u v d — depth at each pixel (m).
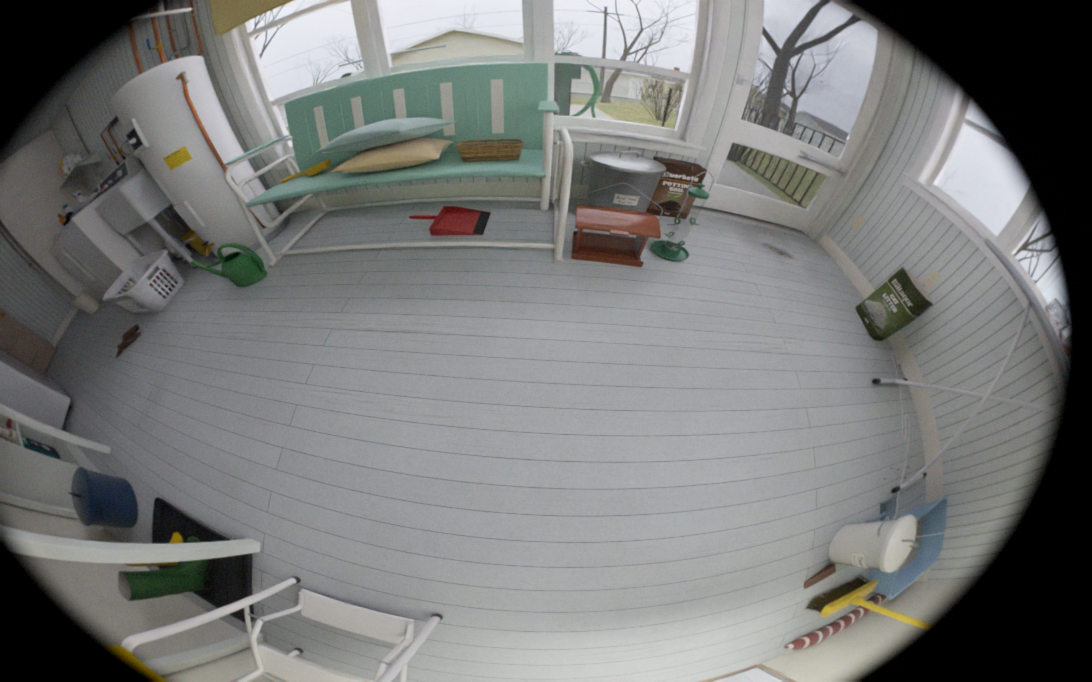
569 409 0.755
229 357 0.884
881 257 0.807
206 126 0.605
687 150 1.000
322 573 0.473
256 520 0.547
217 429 0.713
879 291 0.762
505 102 0.815
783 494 0.543
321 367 0.850
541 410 0.757
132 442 0.636
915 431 0.525
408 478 0.655
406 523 0.583
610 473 0.648
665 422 0.717
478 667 0.297
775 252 1.172
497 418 0.748
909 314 0.597
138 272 1.111
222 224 1.078
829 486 0.519
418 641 0.283
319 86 0.761
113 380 0.817
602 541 0.542
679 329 0.893
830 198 1.008
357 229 1.315
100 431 0.634
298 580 0.440
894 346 0.775
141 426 0.686
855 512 0.430
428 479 0.654
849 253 1.042
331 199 1.472
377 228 1.303
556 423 0.734
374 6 0.332
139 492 0.511
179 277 1.174
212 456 0.654
